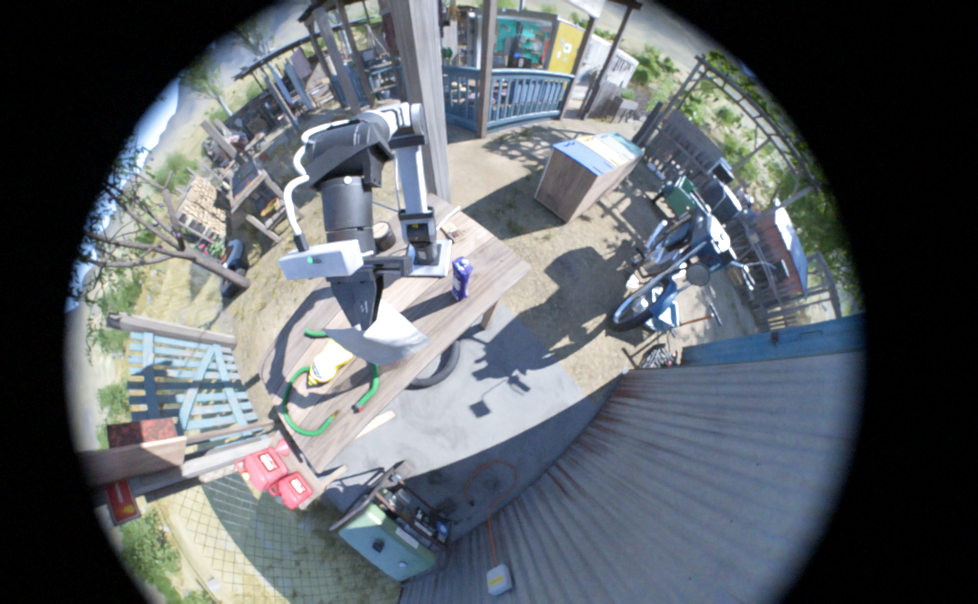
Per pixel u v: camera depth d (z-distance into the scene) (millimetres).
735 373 404
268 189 1280
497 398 1314
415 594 762
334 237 150
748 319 1440
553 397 1315
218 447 678
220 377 1002
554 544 654
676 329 1383
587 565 439
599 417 1229
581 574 416
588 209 1512
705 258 547
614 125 1932
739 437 272
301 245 121
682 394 677
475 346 1350
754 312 1408
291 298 1399
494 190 1515
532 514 947
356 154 106
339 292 205
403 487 1150
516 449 1276
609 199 1547
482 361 1340
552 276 1414
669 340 1369
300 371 539
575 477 951
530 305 1387
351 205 137
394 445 1276
